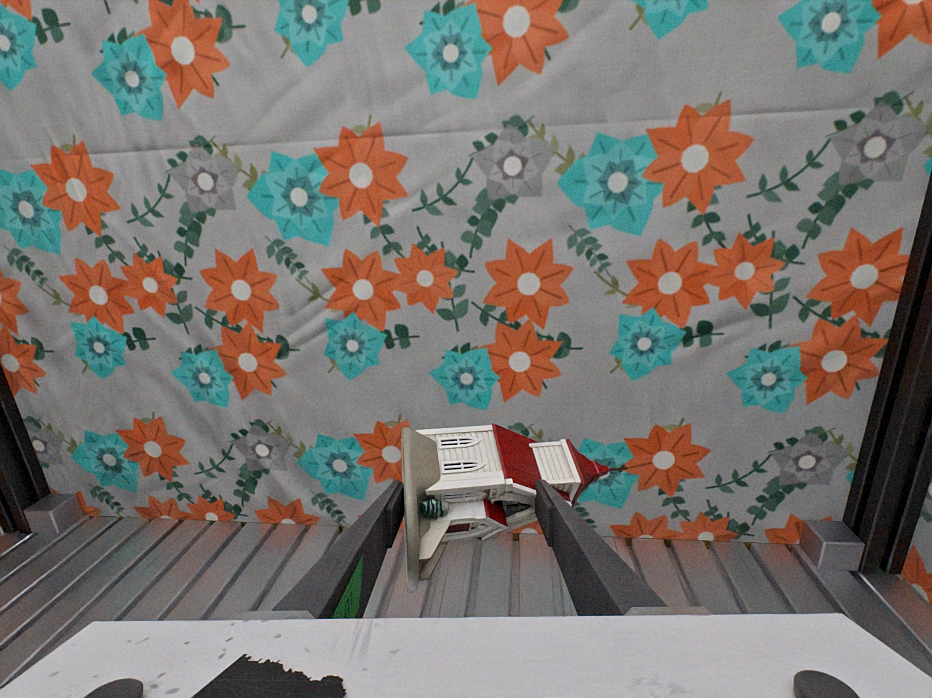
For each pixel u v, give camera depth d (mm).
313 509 563
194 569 507
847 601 434
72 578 501
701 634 62
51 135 451
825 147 384
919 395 402
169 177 452
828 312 426
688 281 430
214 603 467
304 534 571
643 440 487
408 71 400
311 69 407
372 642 60
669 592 452
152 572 505
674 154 398
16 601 480
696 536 517
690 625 64
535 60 387
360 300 471
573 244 431
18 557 536
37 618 460
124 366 527
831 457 470
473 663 56
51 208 475
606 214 419
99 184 462
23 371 544
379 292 466
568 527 134
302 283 472
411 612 442
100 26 415
